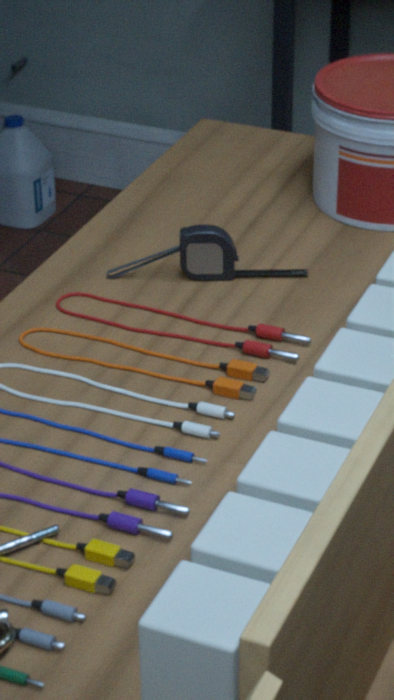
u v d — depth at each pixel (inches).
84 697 41.57
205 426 52.19
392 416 37.97
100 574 45.43
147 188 69.87
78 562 46.58
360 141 63.82
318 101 65.77
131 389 55.06
